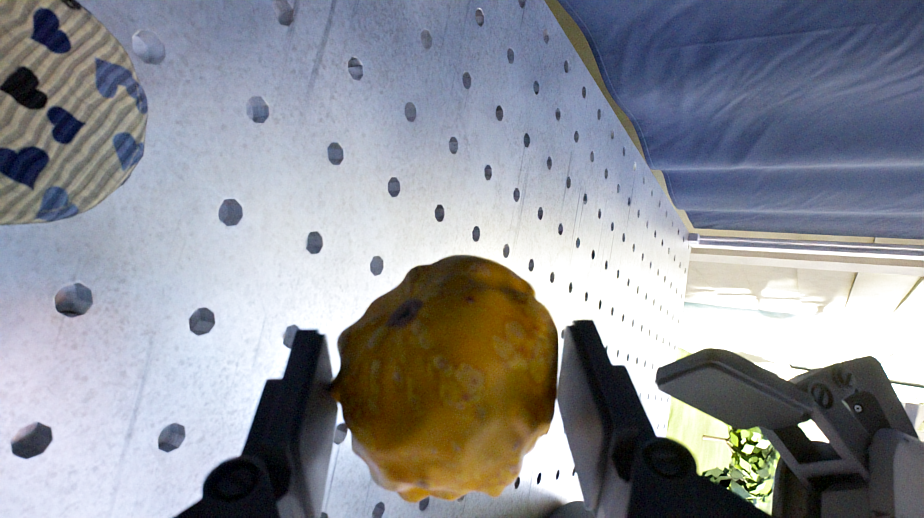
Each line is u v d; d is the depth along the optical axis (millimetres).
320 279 300
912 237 935
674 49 560
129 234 216
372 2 316
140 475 227
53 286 196
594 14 534
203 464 251
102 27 199
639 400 134
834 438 186
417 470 135
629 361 816
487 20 419
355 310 325
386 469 138
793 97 599
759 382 179
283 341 297
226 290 253
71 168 193
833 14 472
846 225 946
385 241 342
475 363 124
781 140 685
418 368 124
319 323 302
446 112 384
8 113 178
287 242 280
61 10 187
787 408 182
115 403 217
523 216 494
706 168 793
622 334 775
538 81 497
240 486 108
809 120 641
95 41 196
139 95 210
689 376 186
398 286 150
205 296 245
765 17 493
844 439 184
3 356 186
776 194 845
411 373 124
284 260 279
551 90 521
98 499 215
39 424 205
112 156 204
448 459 130
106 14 203
